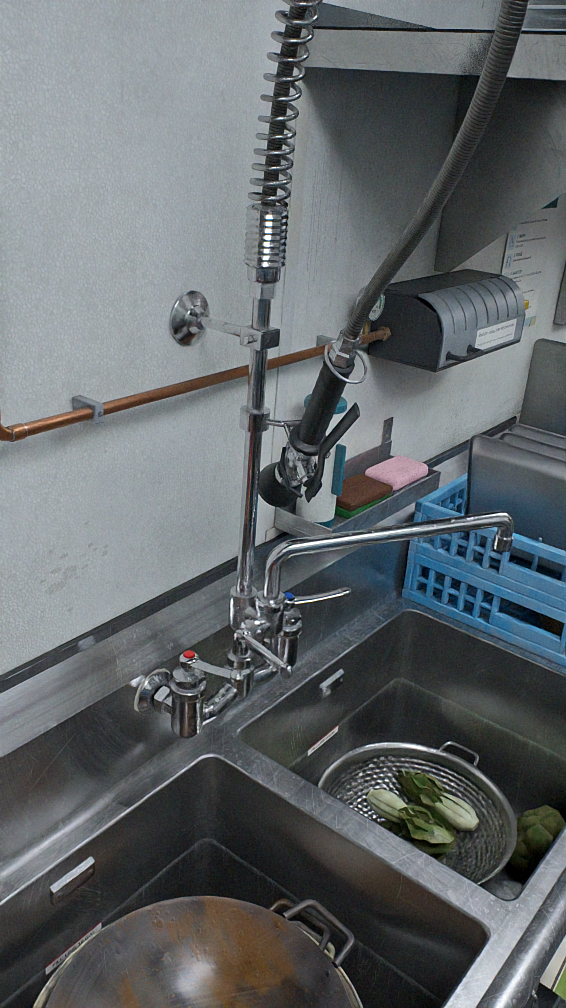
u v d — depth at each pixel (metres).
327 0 1.063
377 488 1.407
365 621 1.576
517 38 0.548
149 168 0.928
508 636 1.543
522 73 0.895
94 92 0.844
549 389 1.954
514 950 0.943
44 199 0.838
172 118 0.931
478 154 1.372
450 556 1.574
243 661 1.156
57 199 0.850
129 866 1.162
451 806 1.524
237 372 1.097
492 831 1.501
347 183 1.214
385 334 1.352
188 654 1.073
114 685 1.086
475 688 1.594
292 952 1.098
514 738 1.572
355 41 0.998
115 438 1.015
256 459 1.041
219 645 1.238
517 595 1.507
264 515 1.314
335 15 1.076
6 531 0.931
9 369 0.868
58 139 0.829
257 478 1.054
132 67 0.870
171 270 1.000
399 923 1.091
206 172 0.995
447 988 1.071
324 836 1.133
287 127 0.895
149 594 1.156
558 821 1.463
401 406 1.550
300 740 1.451
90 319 0.929
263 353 0.987
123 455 1.034
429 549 1.597
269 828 1.201
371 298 0.816
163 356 1.035
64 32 0.799
